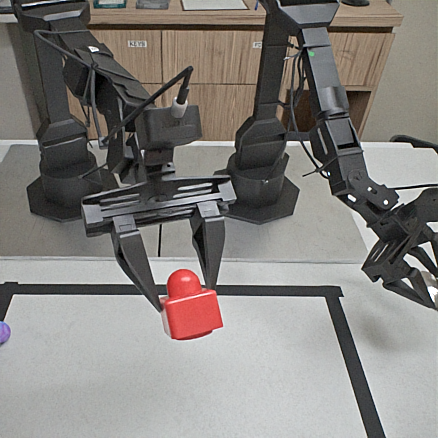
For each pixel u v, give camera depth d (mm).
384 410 608
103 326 715
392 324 716
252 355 675
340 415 603
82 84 461
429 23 1751
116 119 428
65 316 731
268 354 676
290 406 614
